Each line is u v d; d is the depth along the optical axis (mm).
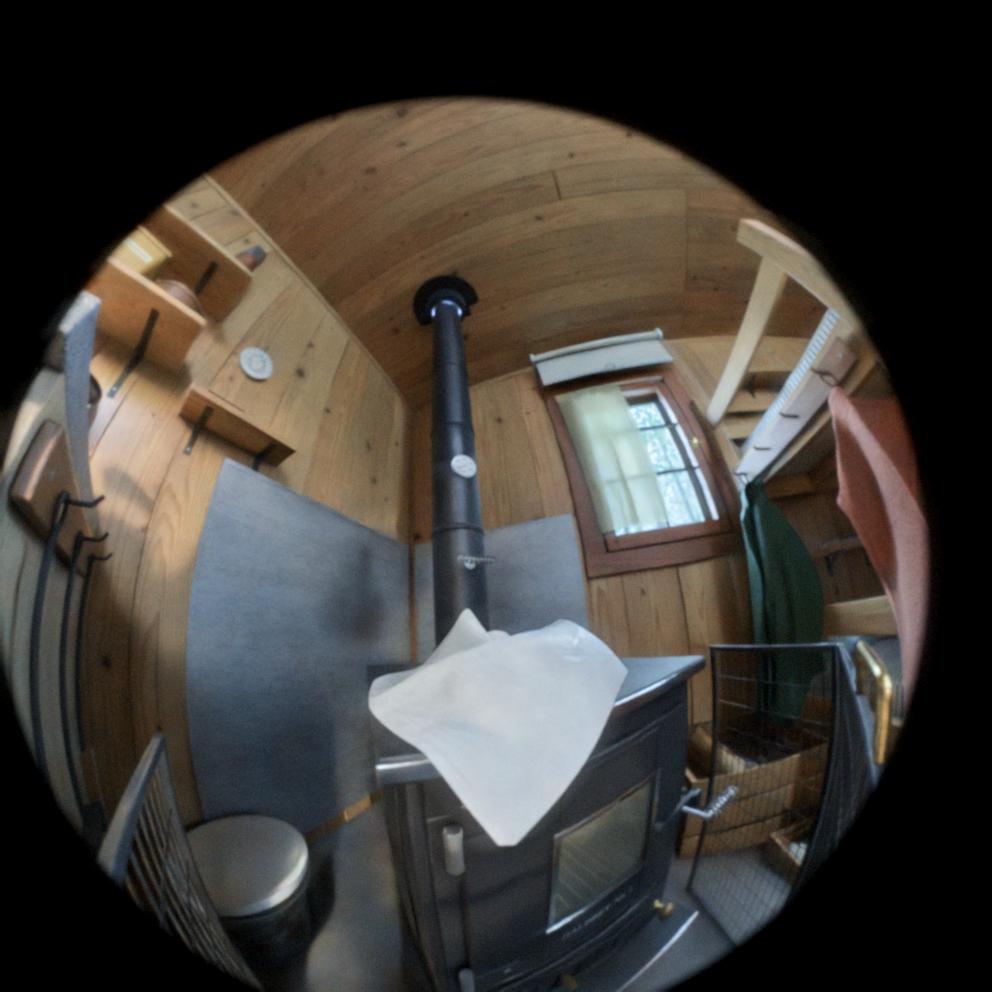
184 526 433
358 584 944
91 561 176
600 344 1013
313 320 809
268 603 604
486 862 128
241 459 582
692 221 335
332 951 171
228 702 445
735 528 722
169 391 360
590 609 945
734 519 728
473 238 648
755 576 548
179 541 421
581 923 124
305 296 745
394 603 1129
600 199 399
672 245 482
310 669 687
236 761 411
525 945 103
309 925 208
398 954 194
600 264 683
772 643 477
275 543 647
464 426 670
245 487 567
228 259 277
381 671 489
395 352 1206
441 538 588
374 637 975
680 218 348
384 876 421
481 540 607
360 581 957
